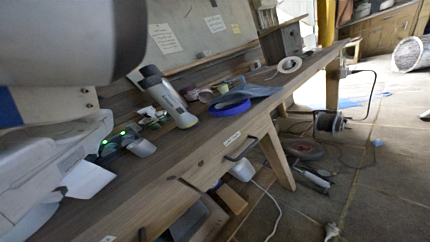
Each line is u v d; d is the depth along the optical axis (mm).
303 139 964
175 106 280
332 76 851
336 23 1932
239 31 851
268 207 689
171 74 588
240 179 707
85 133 139
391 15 1737
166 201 217
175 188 223
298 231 563
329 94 948
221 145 271
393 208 524
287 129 1229
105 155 293
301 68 462
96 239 153
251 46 898
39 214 181
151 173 200
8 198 84
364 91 1337
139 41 53
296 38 681
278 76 478
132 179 204
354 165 724
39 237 161
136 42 51
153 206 204
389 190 577
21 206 93
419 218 478
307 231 553
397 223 486
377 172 655
